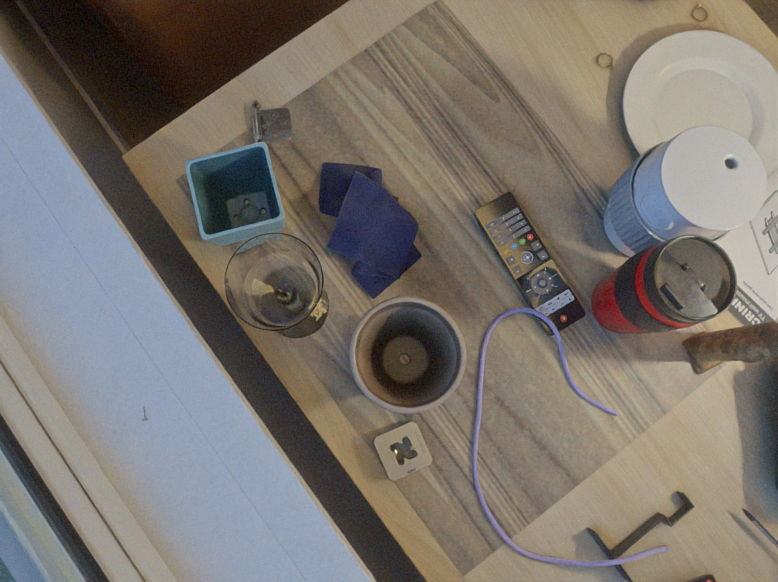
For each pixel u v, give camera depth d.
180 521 0.533
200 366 0.552
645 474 0.687
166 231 1.222
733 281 0.546
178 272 1.020
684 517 0.680
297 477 0.541
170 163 0.734
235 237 0.657
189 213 0.726
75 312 0.558
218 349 0.885
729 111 0.742
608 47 0.758
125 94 1.540
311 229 0.723
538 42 0.759
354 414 0.693
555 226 0.725
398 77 0.750
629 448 0.691
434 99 0.746
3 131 0.582
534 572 0.671
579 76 0.753
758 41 0.761
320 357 0.702
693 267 0.553
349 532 0.852
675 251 0.555
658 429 0.694
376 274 0.711
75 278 0.562
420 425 0.692
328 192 0.728
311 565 0.529
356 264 0.704
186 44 1.047
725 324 0.711
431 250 0.720
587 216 0.726
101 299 0.560
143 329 0.556
